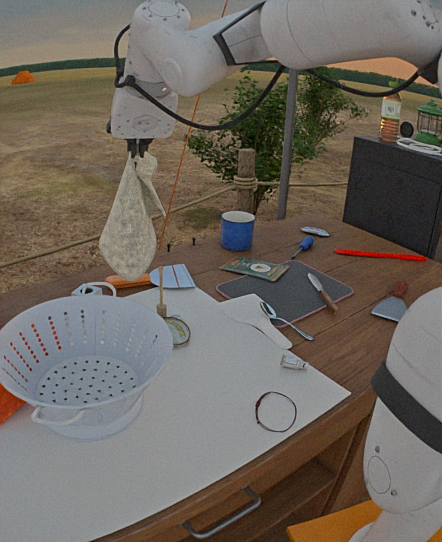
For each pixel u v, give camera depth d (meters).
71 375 0.653
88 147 6.251
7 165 5.254
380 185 1.386
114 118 0.625
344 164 5.928
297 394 0.667
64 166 5.150
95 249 2.970
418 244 1.322
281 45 0.366
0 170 5.016
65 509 0.443
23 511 0.423
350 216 1.520
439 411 0.240
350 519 0.513
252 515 0.854
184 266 1.044
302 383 0.692
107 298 0.694
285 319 0.863
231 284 0.985
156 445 0.560
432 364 0.245
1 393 0.607
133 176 0.763
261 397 0.658
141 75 0.540
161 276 0.811
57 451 0.530
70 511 0.442
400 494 0.272
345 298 0.958
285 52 0.371
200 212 3.746
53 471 0.496
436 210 1.240
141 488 0.491
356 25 0.301
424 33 0.283
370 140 1.372
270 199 4.185
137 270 0.822
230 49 0.479
